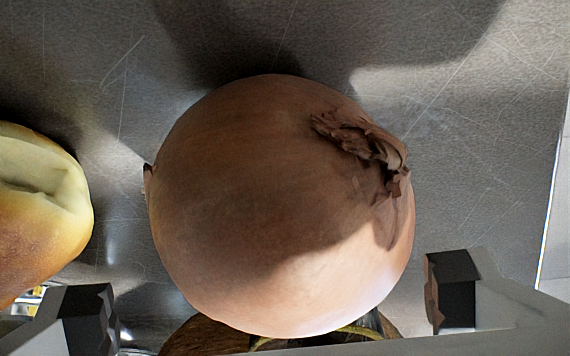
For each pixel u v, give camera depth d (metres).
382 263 0.228
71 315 0.196
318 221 0.214
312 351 0.161
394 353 0.157
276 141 0.218
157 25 0.241
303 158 0.216
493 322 0.193
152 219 0.238
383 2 0.236
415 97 0.274
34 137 0.272
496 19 0.244
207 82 0.264
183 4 0.234
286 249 0.214
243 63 0.257
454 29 0.247
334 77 0.264
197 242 0.221
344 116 0.228
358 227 0.220
